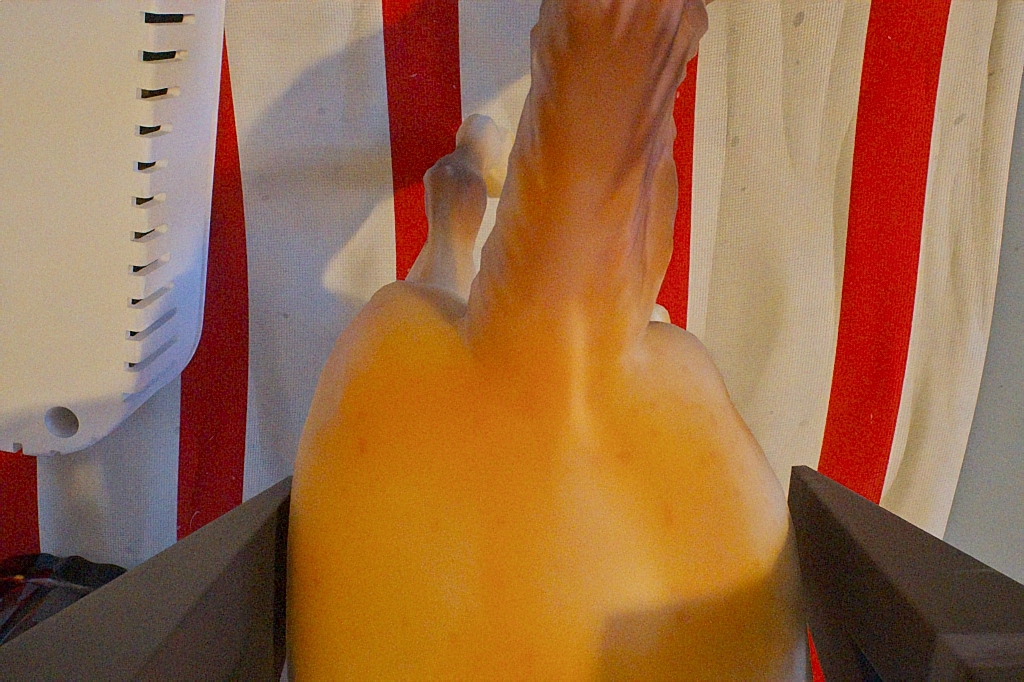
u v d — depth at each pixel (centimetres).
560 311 8.3
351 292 20.3
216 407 21.2
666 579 8.3
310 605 8.9
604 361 8.4
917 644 7.6
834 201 19.1
